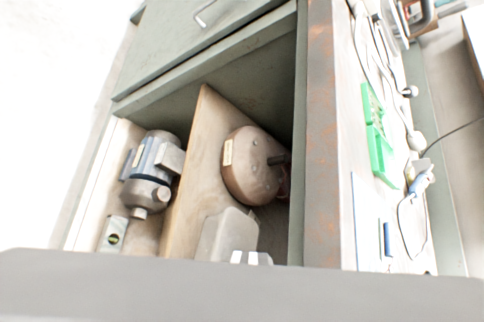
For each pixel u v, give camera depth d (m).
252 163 0.648
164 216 0.896
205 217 0.602
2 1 0.807
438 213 0.724
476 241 0.683
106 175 0.782
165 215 0.895
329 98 0.321
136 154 0.844
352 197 0.288
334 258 0.247
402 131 0.657
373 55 0.508
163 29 0.787
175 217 0.549
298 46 0.445
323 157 0.295
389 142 0.475
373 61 0.535
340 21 0.393
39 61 0.858
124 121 0.857
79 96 0.935
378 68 0.553
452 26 0.941
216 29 0.588
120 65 1.079
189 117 0.827
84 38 0.985
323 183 0.283
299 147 0.364
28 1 0.863
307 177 0.297
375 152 0.368
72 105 0.912
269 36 0.536
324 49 0.357
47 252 0.052
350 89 0.363
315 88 0.340
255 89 0.692
